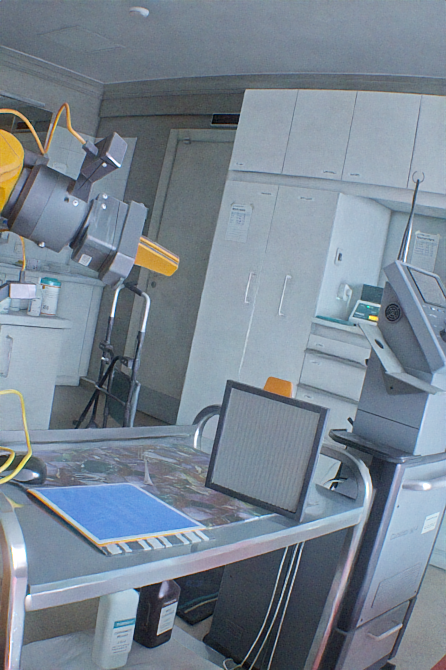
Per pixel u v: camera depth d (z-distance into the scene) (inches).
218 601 70.42
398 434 61.45
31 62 185.00
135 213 31.17
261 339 139.68
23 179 28.09
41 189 27.96
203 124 185.60
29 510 36.64
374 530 58.00
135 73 189.63
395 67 138.35
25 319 105.14
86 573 30.72
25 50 177.09
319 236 131.90
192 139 187.26
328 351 129.75
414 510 61.74
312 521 45.22
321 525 46.40
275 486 45.64
